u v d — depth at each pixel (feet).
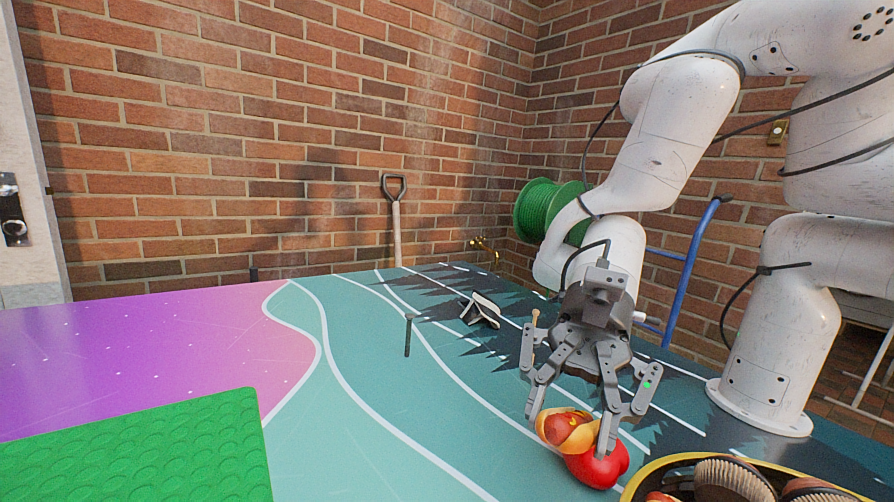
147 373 1.632
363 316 2.417
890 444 5.541
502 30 5.652
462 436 1.418
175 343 1.895
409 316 1.887
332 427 1.405
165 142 3.733
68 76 3.234
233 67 3.882
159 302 2.358
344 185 4.931
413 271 3.518
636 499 1.148
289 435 1.346
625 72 4.854
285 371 1.737
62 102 3.254
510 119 6.266
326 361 1.851
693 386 1.919
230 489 1.100
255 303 2.472
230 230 4.305
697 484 1.133
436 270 3.619
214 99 3.864
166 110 3.670
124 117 3.515
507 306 2.823
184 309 2.290
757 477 1.079
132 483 1.092
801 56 1.092
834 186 1.291
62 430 1.263
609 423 0.982
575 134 5.586
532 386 1.110
